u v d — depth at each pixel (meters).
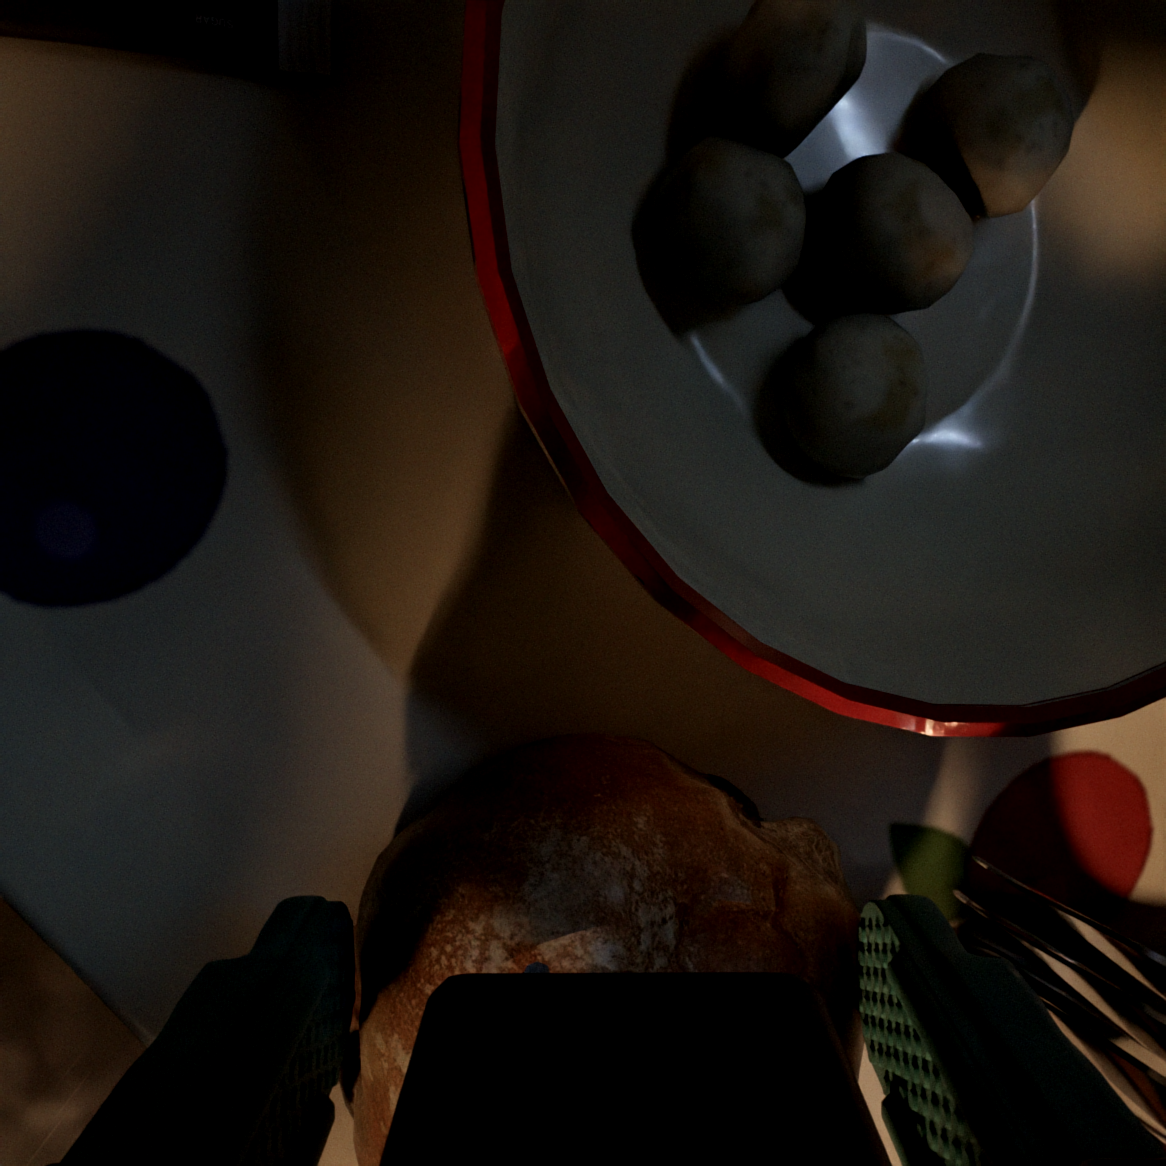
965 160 0.194
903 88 0.206
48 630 0.183
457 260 0.192
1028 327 0.219
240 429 0.187
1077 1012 0.247
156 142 0.178
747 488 0.199
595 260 0.185
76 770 0.187
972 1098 0.120
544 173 0.173
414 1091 0.068
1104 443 0.211
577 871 0.162
